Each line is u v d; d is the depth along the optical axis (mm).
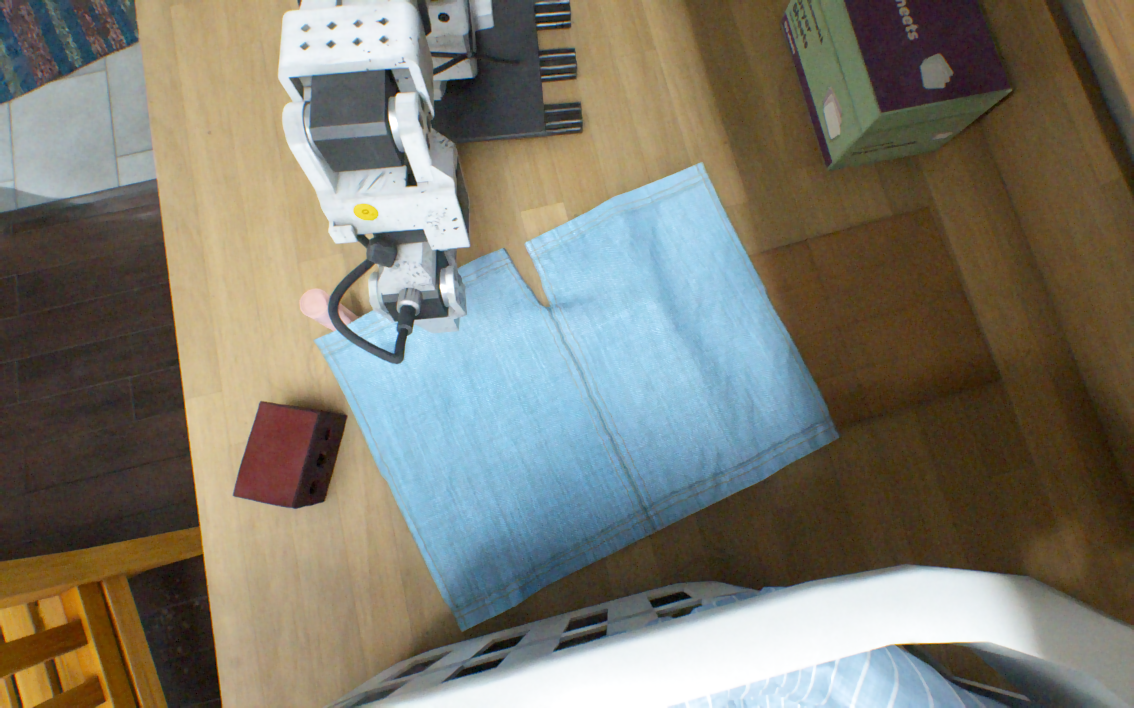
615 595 435
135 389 1476
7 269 1535
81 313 1512
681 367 444
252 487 401
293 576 439
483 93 481
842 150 464
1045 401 459
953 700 191
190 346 472
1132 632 187
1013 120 468
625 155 499
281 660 429
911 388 458
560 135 503
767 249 483
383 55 198
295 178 497
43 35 1657
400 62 199
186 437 1453
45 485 1434
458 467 450
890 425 457
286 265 483
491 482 445
